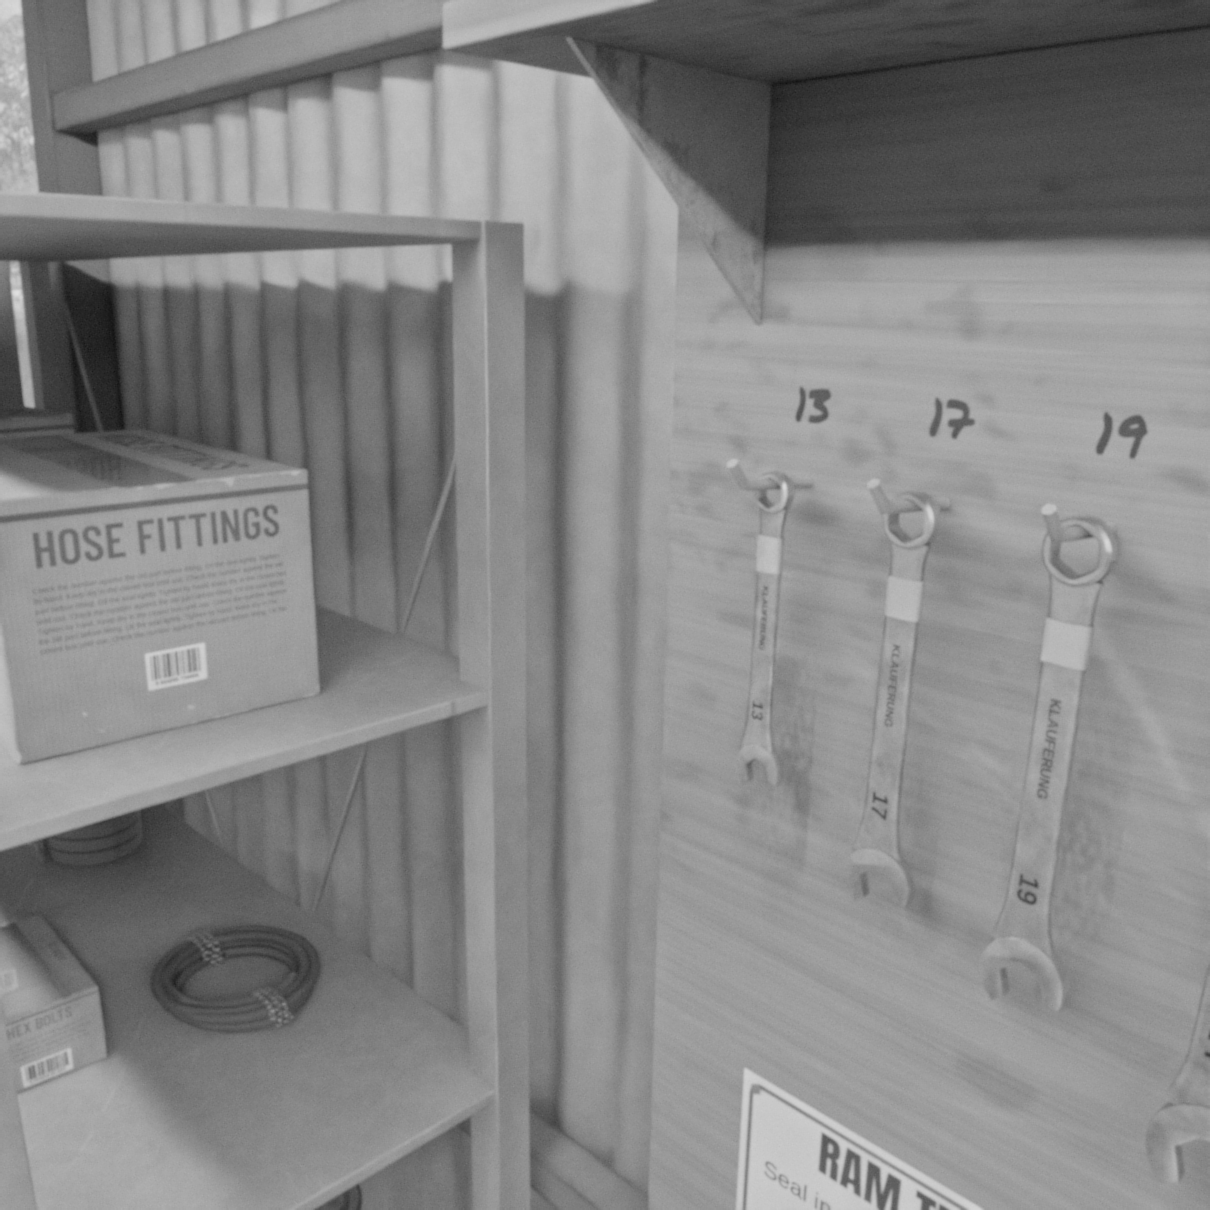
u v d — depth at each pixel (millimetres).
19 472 726
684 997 743
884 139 532
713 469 644
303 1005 994
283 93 1070
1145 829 502
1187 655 476
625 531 845
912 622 531
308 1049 948
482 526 782
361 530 1081
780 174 577
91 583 674
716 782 687
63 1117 861
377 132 977
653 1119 789
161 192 1254
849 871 580
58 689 675
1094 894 525
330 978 1048
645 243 760
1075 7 409
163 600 706
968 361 523
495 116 850
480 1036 903
